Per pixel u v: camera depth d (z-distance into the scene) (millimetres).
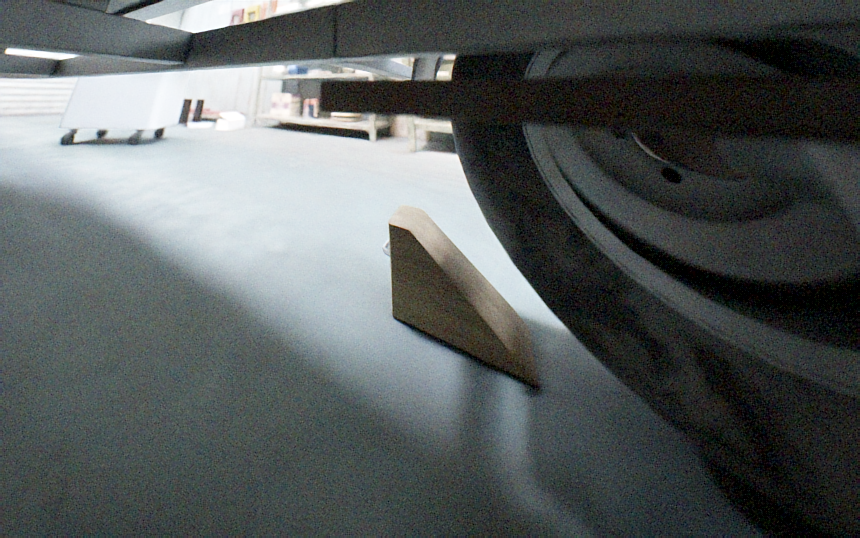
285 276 495
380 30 294
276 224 692
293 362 337
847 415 212
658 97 166
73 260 529
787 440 217
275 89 3267
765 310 284
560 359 348
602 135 405
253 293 451
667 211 357
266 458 247
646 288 283
